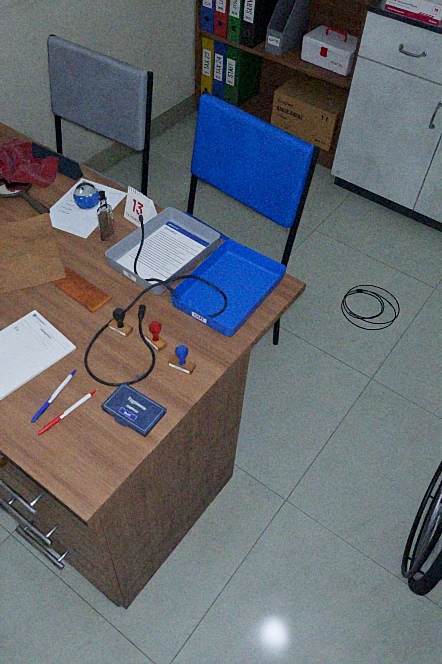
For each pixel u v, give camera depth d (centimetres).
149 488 126.6
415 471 192.8
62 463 108.2
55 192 159.5
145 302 134.9
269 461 192.8
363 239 266.6
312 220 273.7
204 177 189.3
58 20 227.8
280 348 223.7
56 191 159.8
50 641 156.1
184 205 276.9
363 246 263.5
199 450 143.6
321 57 271.1
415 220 277.0
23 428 112.5
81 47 191.5
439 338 230.3
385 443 199.0
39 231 148.9
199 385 120.7
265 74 320.5
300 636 159.4
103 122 201.2
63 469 107.4
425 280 251.0
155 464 122.2
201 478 158.3
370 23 228.7
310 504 183.9
